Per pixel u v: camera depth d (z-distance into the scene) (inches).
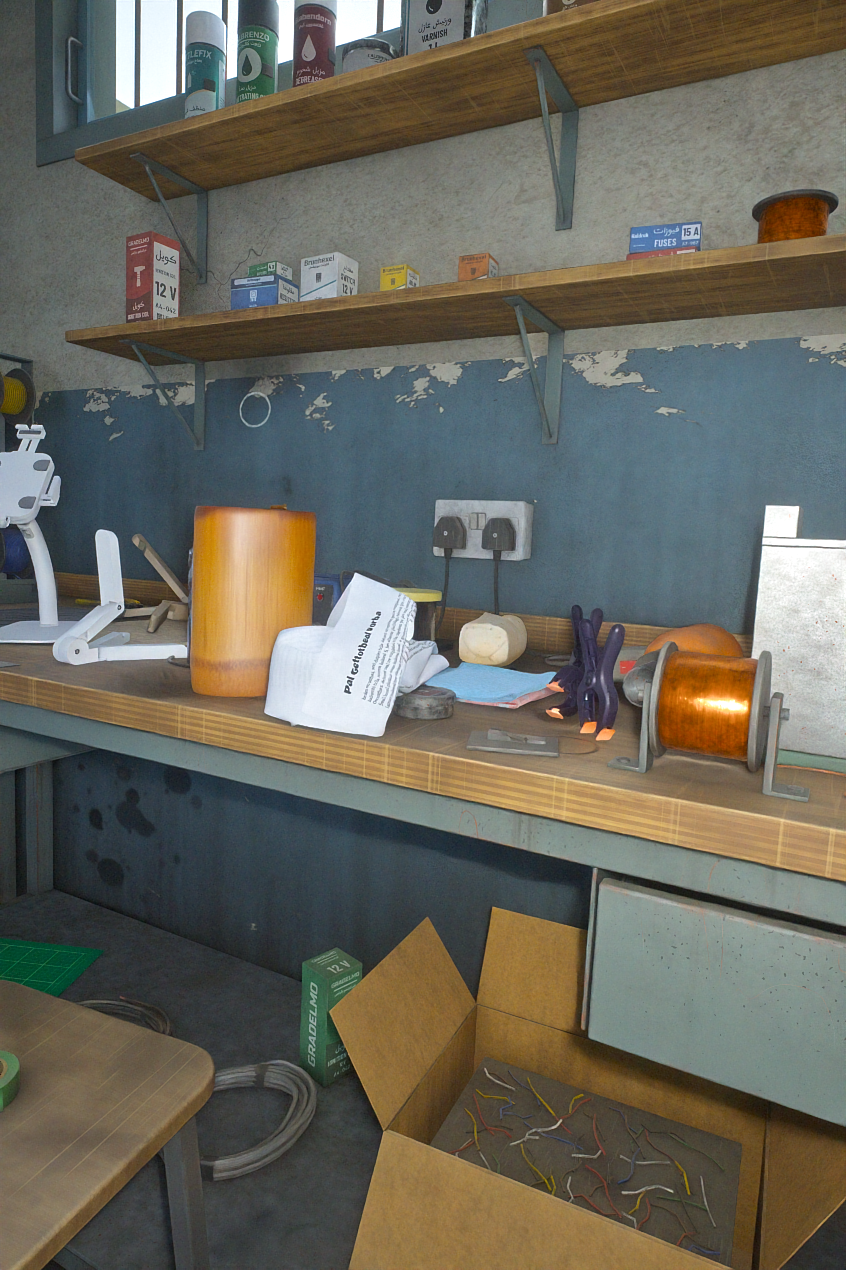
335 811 55.22
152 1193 37.80
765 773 20.04
